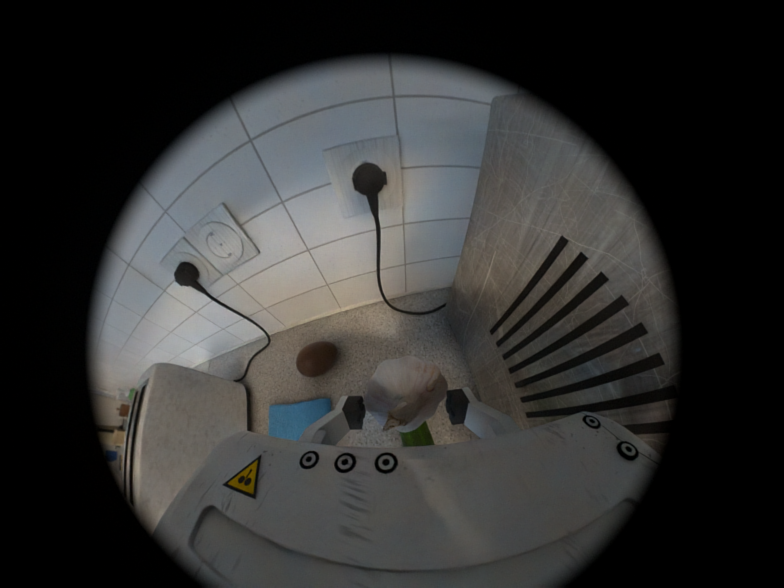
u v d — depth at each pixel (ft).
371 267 0.823
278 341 1.060
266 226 0.475
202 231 0.348
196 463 0.382
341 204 0.476
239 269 0.592
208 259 0.458
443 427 0.691
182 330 0.742
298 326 1.086
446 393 0.321
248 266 0.600
